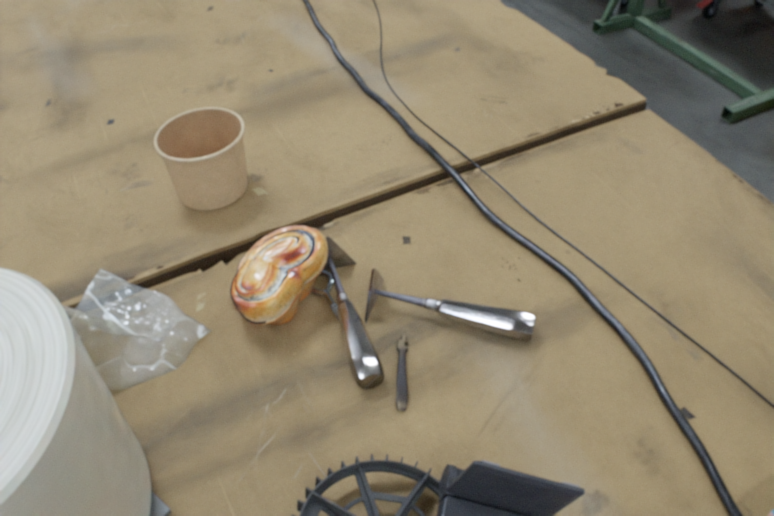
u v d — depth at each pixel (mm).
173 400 571
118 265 672
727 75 2464
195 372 591
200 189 700
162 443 541
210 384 582
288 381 582
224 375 588
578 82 884
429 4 1065
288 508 500
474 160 775
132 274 663
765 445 512
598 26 2816
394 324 622
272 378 585
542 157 789
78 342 415
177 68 952
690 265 659
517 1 3036
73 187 767
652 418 539
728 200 727
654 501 488
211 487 513
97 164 796
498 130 809
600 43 2737
